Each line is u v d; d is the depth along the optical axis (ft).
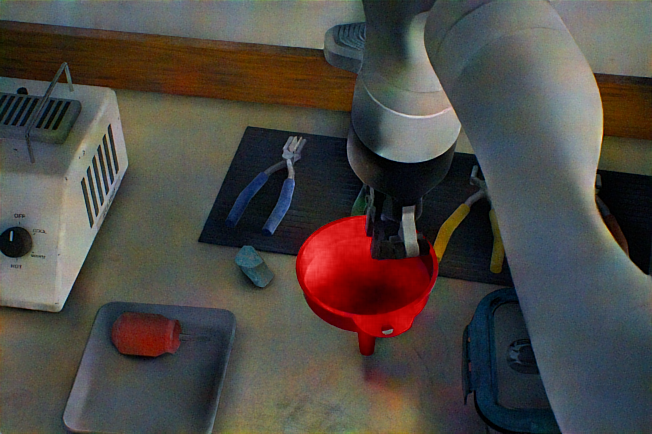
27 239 3.988
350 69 3.026
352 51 2.986
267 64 4.683
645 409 1.677
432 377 3.854
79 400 3.823
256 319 4.048
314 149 4.601
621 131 4.568
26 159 4.057
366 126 2.873
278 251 4.244
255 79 4.741
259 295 4.120
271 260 4.229
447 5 2.262
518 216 1.974
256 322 4.039
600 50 4.440
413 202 3.058
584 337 1.782
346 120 4.724
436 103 2.745
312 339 3.979
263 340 3.985
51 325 4.066
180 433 3.734
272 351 3.952
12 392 3.882
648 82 4.438
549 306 1.867
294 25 4.625
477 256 4.185
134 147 4.664
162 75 4.818
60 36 4.792
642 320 1.708
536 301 1.904
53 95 4.283
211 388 3.846
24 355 3.983
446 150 2.931
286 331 4.007
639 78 4.455
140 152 4.643
